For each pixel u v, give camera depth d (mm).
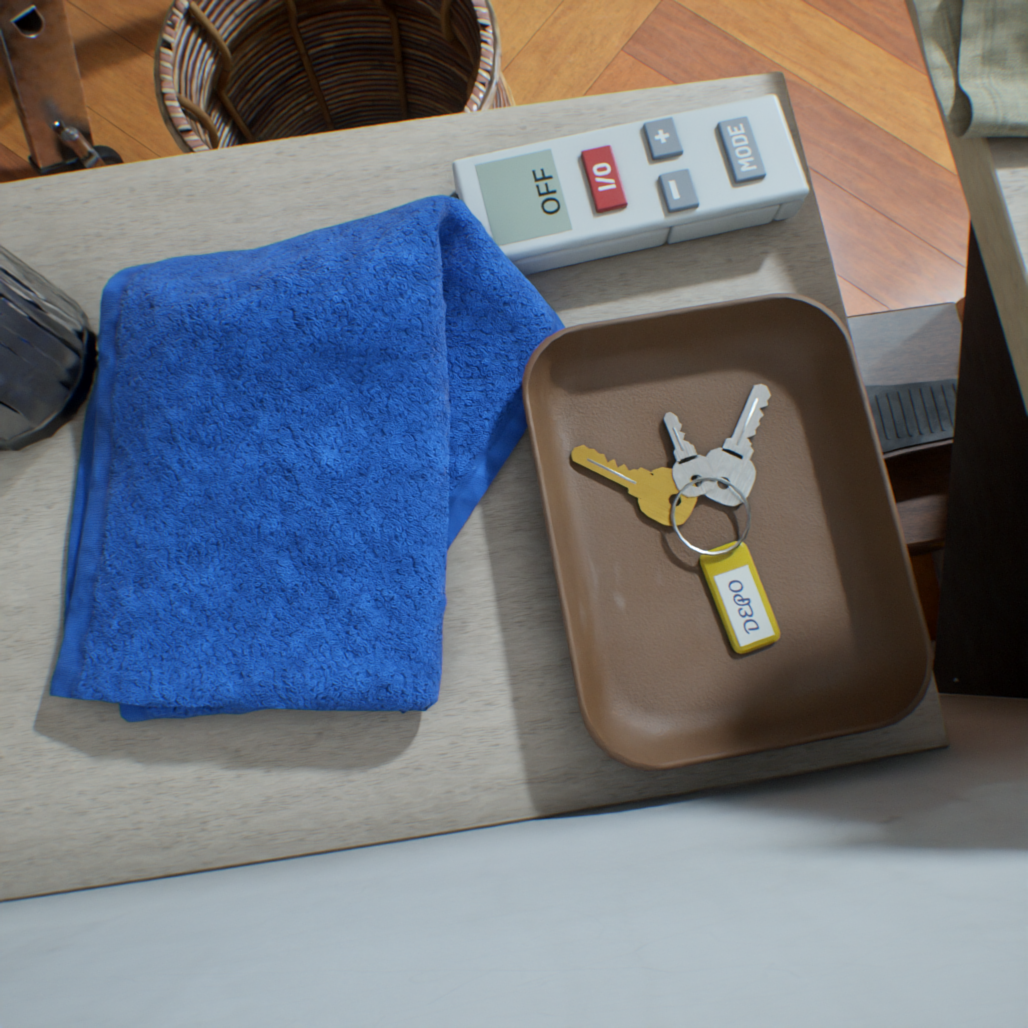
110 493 334
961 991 125
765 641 329
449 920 208
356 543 322
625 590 336
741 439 346
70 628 327
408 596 320
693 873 215
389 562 321
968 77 315
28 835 322
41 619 338
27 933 261
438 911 218
